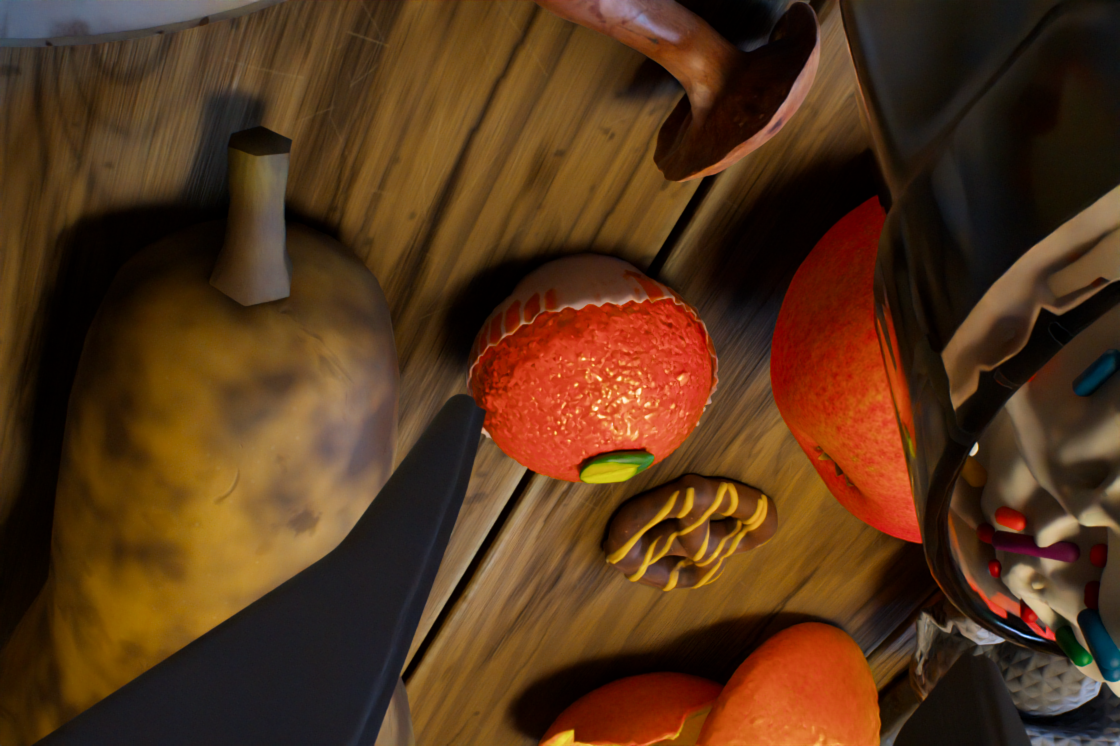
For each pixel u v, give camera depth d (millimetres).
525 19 301
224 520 305
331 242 327
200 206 329
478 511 429
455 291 359
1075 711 471
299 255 316
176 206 328
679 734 522
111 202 326
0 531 410
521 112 320
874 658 523
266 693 101
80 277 341
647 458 339
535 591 463
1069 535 158
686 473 425
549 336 333
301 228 327
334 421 304
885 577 480
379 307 318
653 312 337
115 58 297
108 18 267
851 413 307
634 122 325
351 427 308
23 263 336
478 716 520
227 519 305
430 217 340
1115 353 145
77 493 318
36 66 297
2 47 293
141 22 268
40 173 317
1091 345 149
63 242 333
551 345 332
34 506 403
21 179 318
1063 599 167
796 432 335
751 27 309
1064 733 456
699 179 341
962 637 454
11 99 302
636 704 478
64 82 300
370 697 105
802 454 424
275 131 316
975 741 140
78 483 316
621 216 346
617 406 332
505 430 342
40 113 305
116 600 320
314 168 325
